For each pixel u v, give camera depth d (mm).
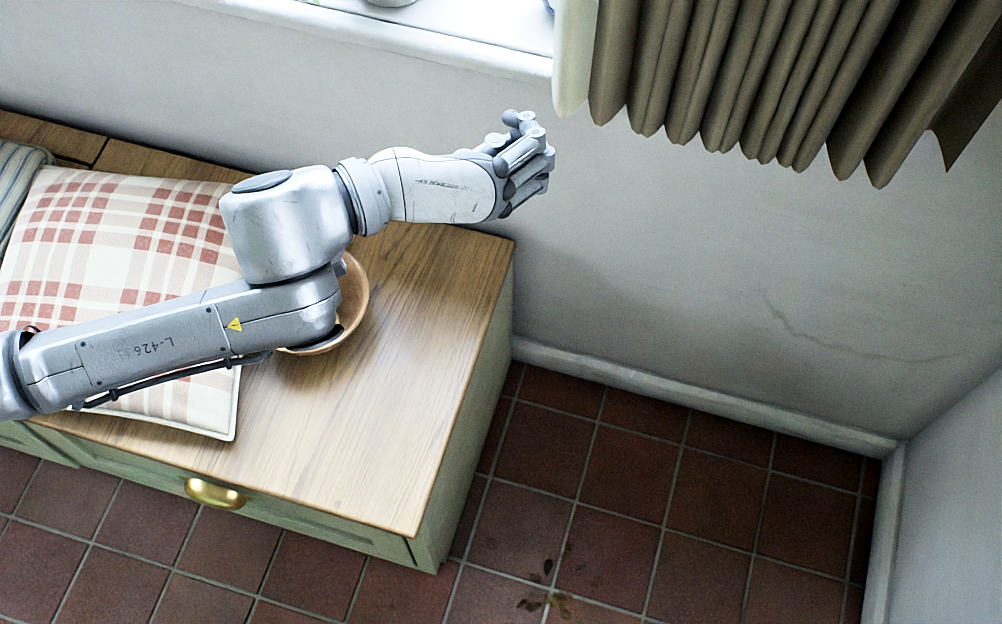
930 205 1077
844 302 1311
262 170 1476
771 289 1338
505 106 1150
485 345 1394
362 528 1428
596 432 1739
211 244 1287
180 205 1303
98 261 1260
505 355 1682
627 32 844
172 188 1324
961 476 1375
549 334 1697
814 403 1622
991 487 1265
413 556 1492
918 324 1305
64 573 1639
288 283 755
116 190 1313
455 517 1602
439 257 1378
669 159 1146
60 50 1341
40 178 1384
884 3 719
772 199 1155
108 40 1282
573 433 1736
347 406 1279
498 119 1177
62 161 1463
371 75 1175
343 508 1217
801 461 1706
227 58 1235
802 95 840
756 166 1108
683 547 1642
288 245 739
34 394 749
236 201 730
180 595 1619
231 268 1286
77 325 789
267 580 1628
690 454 1715
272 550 1650
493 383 1618
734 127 890
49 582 1632
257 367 1306
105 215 1287
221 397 1242
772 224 1200
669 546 1643
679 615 1592
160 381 781
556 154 1206
